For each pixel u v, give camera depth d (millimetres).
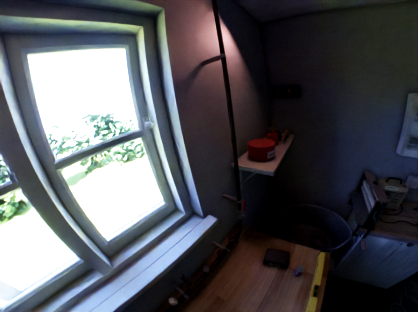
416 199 412
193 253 485
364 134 616
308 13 507
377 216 420
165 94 366
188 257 462
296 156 1004
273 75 867
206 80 427
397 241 352
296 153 995
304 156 961
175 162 449
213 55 431
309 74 714
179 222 489
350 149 713
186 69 355
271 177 1221
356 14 343
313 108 793
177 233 449
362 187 653
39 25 88
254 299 356
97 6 144
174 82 333
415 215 357
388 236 370
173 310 283
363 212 543
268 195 1285
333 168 837
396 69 339
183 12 287
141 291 241
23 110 121
